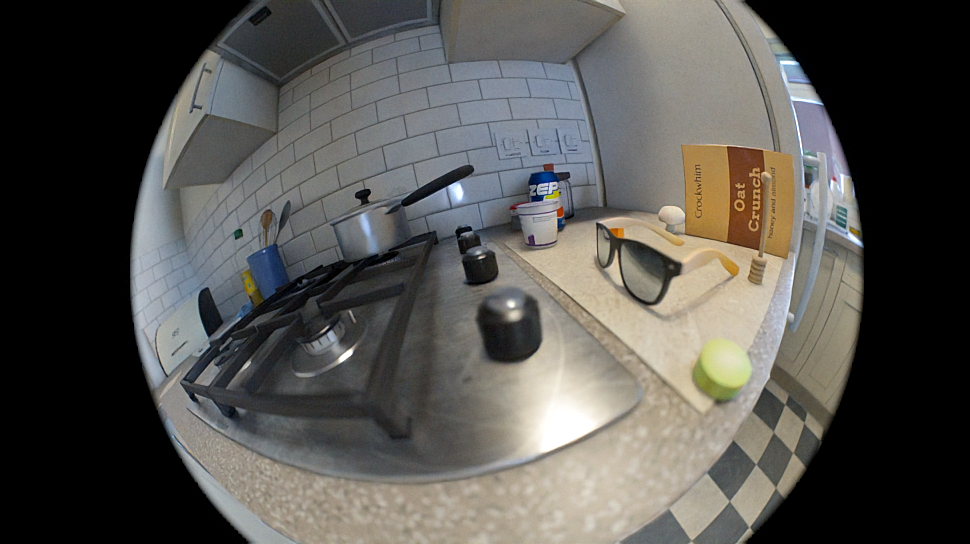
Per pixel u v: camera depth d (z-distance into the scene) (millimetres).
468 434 75
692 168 200
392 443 70
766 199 69
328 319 153
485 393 96
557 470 56
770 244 115
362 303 154
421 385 106
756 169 103
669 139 305
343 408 59
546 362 108
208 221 258
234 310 415
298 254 470
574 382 91
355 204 482
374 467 56
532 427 74
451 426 80
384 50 322
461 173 237
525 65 436
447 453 66
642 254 131
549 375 99
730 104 118
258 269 321
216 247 312
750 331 66
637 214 439
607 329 128
